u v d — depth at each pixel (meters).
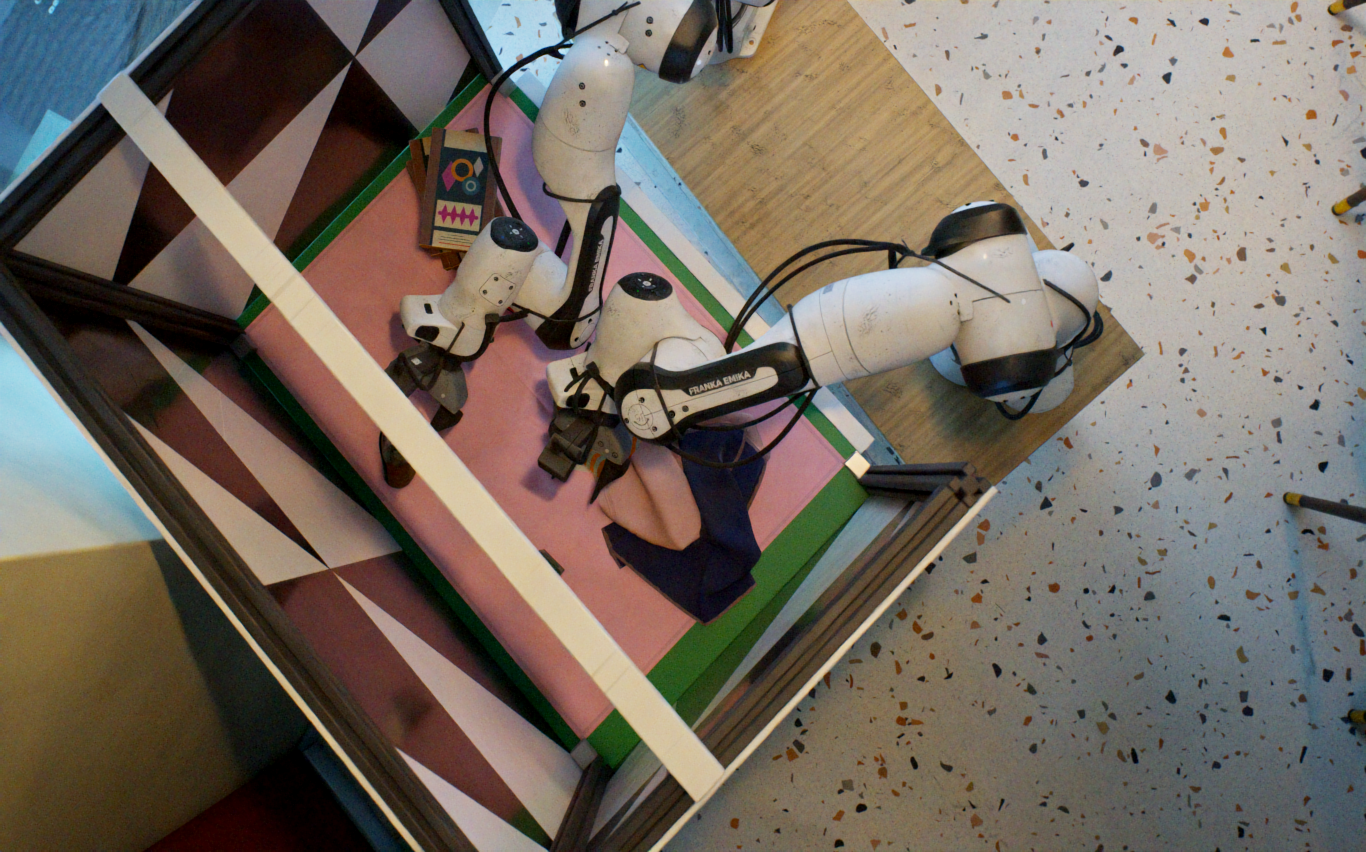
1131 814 2.518
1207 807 2.508
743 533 1.927
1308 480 2.580
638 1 1.609
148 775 1.737
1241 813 2.502
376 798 1.213
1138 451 2.616
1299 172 2.669
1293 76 2.698
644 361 1.604
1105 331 2.130
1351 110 2.678
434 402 2.026
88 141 1.332
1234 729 2.525
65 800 1.481
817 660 1.197
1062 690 2.562
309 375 2.049
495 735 1.672
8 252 1.351
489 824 1.404
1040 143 2.722
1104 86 2.728
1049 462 2.627
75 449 1.555
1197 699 2.539
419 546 1.995
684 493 1.931
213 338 1.971
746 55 2.239
